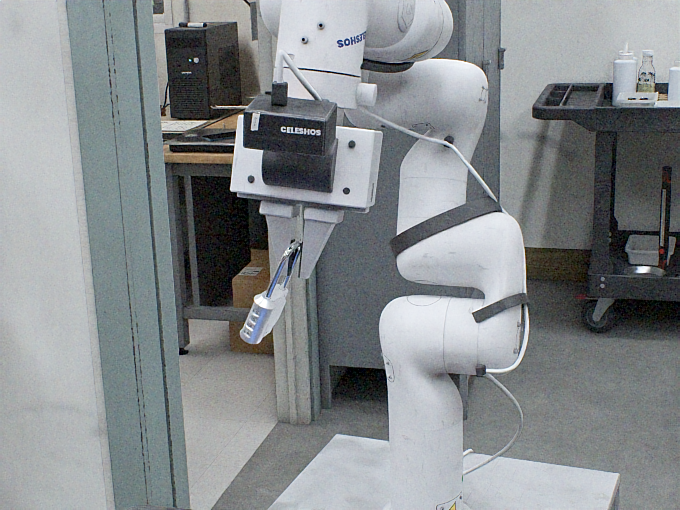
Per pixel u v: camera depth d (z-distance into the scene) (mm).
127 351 2212
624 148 4513
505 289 1342
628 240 4424
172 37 4412
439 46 1256
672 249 4280
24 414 2334
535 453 3178
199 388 3718
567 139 4563
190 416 3500
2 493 2407
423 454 1406
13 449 2367
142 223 2194
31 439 2347
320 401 3489
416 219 1380
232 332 4022
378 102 1350
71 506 2368
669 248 4458
